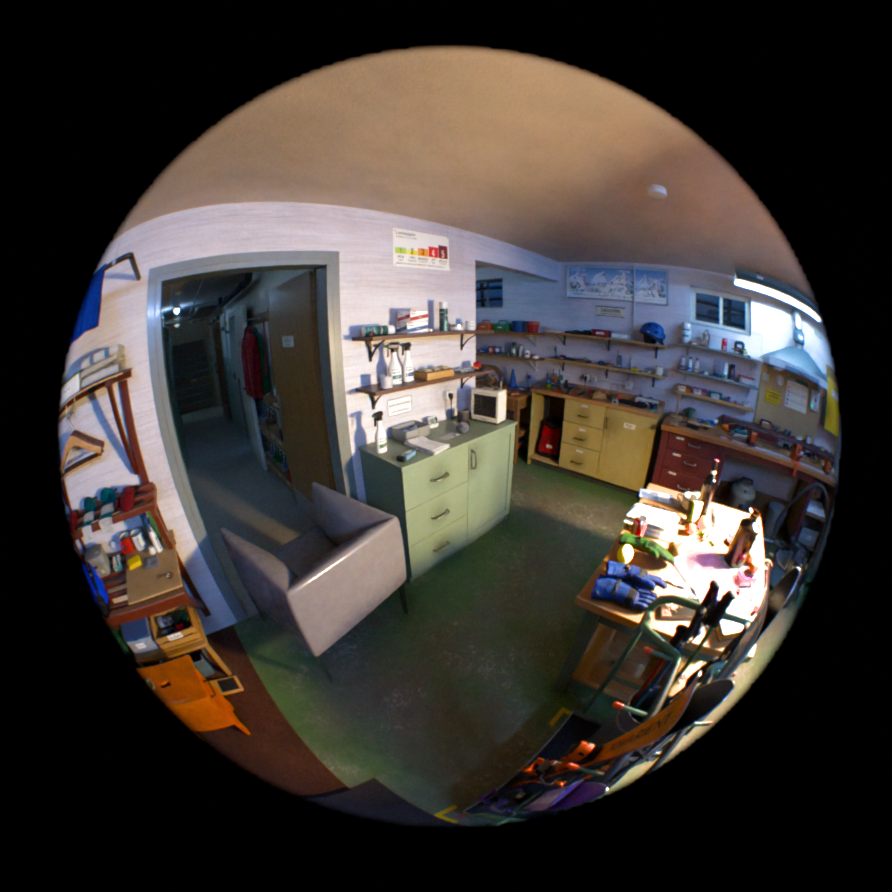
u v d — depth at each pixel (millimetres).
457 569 2223
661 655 544
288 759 768
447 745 1007
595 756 391
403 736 1048
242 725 842
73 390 539
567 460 3445
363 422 2028
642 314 2851
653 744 461
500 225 2057
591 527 2614
